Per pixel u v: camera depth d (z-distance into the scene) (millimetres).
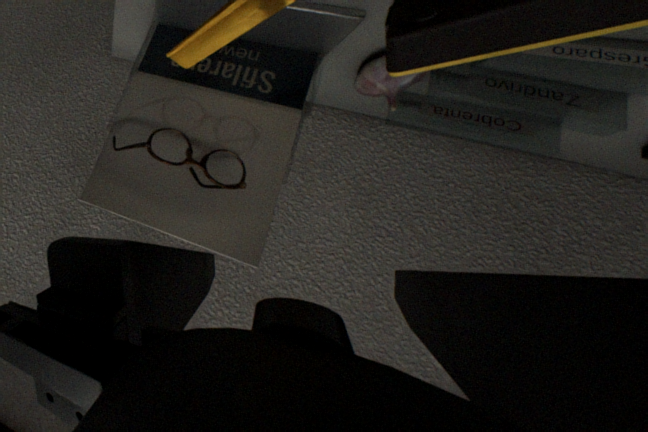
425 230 339
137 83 358
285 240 361
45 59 509
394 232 344
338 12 288
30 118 478
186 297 100
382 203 355
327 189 370
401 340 313
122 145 340
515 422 50
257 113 321
